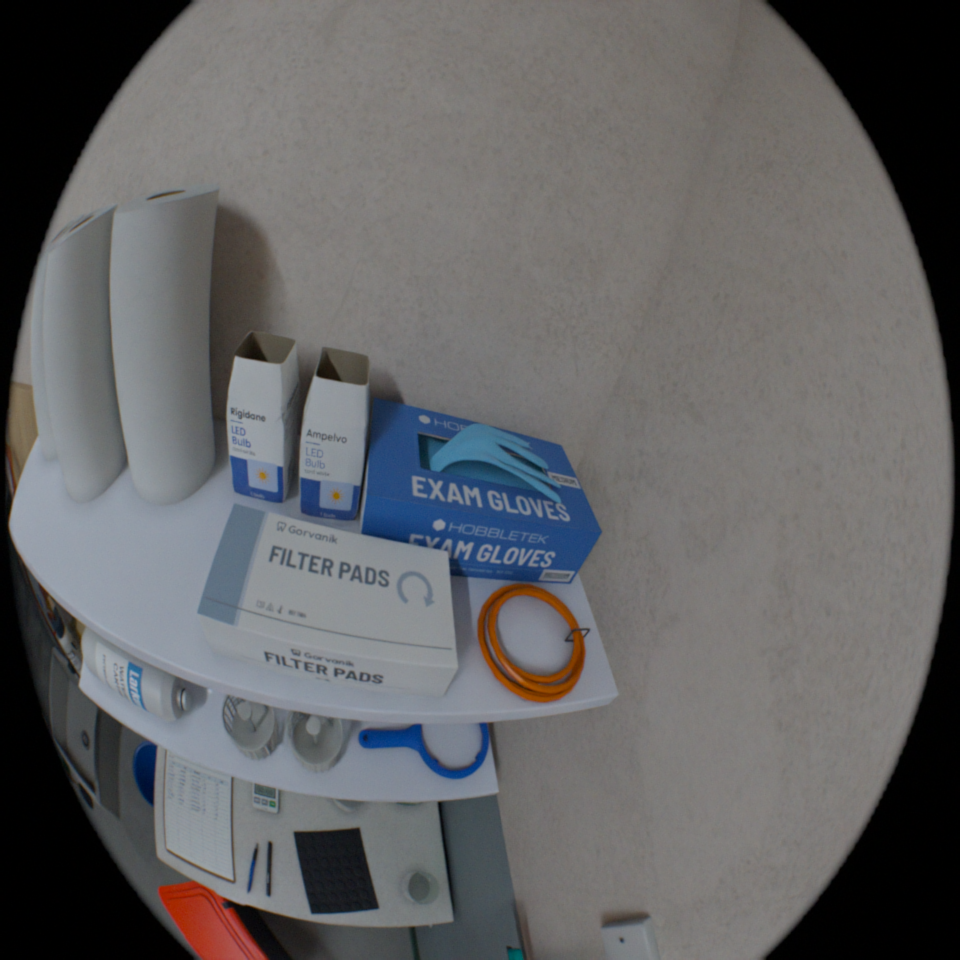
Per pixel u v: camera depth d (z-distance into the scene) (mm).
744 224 240
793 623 181
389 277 322
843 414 153
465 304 352
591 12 187
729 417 268
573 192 303
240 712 363
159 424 213
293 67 183
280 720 445
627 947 189
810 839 87
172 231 152
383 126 242
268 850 518
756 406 239
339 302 324
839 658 131
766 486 225
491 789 500
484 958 440
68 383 131
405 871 637
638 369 396
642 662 330
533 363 402
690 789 229
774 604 201
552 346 394
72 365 130
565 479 399
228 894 370
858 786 63
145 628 175
